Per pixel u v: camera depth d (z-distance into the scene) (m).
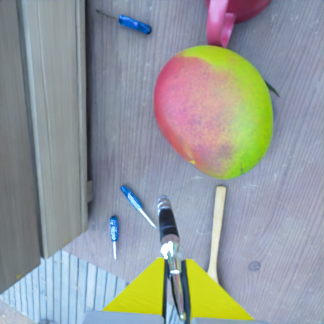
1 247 0.209
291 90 0.212
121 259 0.360
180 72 0.157
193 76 0.151
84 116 0.289
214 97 0.147
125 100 0.284
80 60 0.263
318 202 0.227
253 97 0.148
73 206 0.301
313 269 0.245
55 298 1.842
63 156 0.265
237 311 0.076
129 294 0.082
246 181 0.250
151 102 0.271
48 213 0.259
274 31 0.205
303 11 0.194
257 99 0.149
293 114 0.216
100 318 0.069
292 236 0.245
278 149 0.229
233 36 0.219
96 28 0.275
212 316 0.074
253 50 0.216
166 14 0.239
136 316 0.070
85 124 0.294
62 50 0.235
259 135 0.150
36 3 0.197
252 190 0.250
